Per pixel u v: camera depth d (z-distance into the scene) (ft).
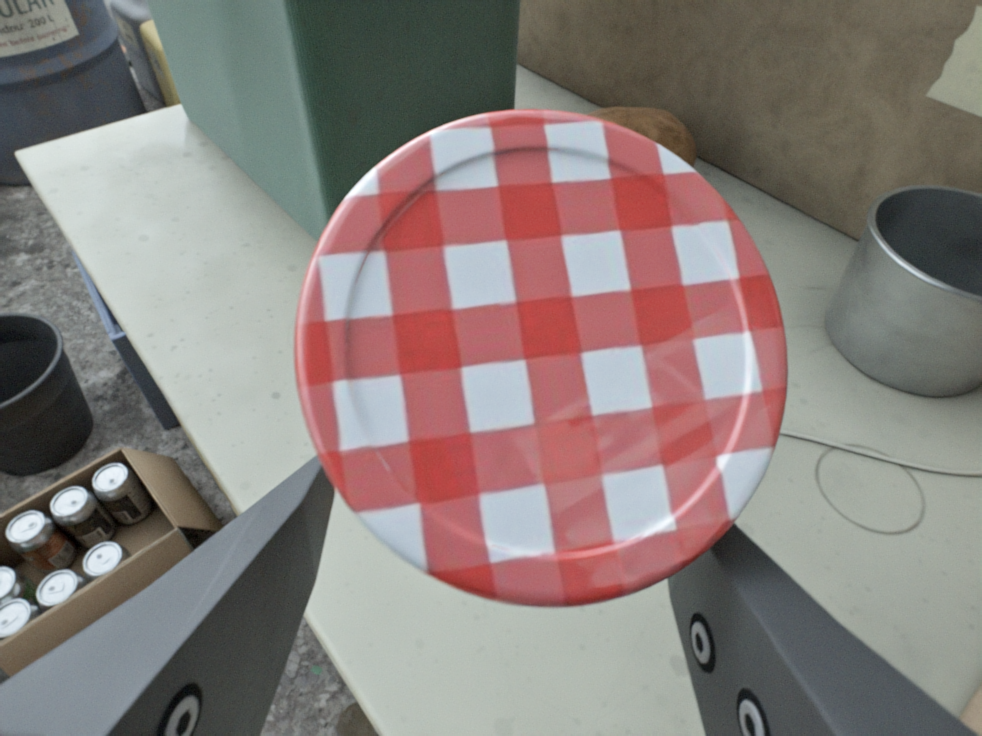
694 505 0.268
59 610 3.043
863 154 1.383
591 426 0.269
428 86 1.262
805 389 1.178
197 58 1.498
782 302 1.339
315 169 1.224
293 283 1.338
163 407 4.110
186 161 1.646
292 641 0.329
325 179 1.234
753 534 0.977
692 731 0.793
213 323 1.252
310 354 0.252
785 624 0.250
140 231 1.443
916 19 1.195
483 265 0.273
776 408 0.282
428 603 0.893
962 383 1.138
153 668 0.221
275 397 1.132
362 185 0.267
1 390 4.179
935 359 1.099
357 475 0.248
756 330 0.286
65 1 5.504
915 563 0.952
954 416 1.144
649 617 0.888
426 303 0.266
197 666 0.243
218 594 0.255
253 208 1.514
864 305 1.147
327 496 0.366
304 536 0.327
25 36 5.362
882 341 1.139
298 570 0.325
